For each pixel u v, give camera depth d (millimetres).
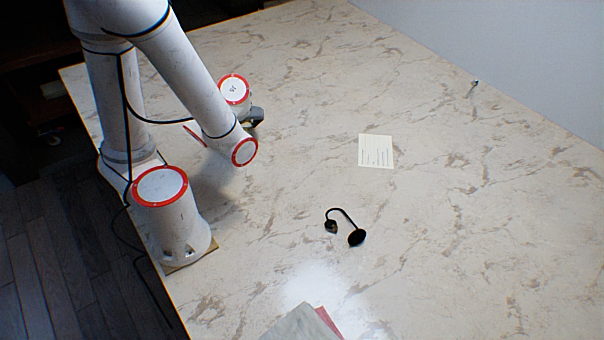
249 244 1009
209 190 1128
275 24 1791
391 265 973
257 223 1053
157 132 1291
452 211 1088
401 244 1014
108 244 1859
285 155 1226
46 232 1899
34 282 1725
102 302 1667
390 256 990
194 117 815
